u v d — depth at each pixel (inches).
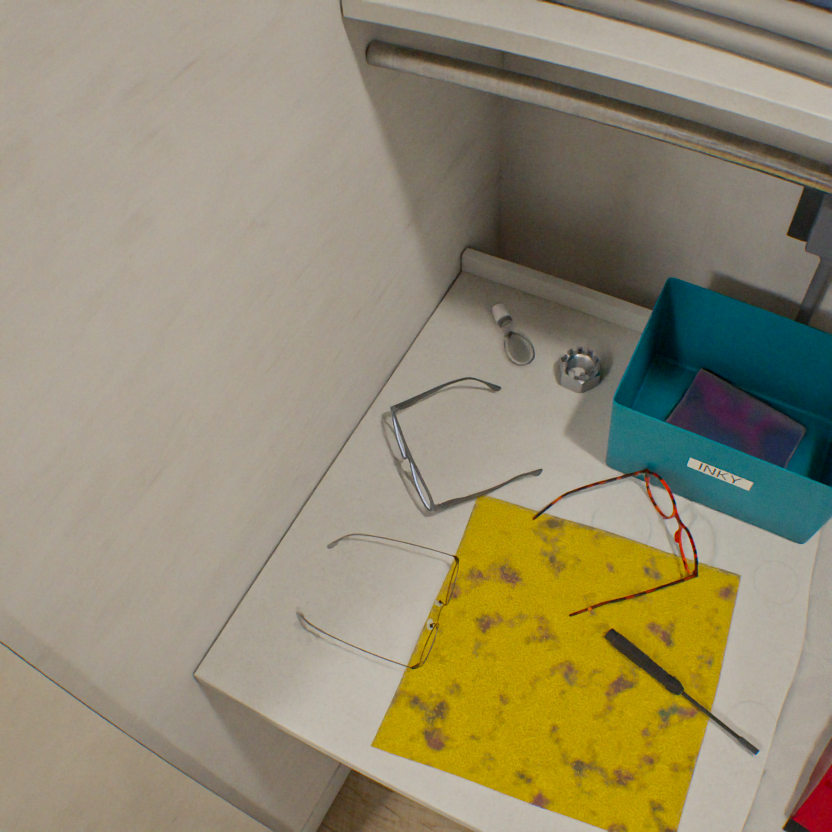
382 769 29.87
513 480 36.68
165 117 19.56
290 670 32.25
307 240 28.39
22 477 19.67
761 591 32.97
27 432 19.29
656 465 34.60
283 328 29.21
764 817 27.80
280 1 21.69
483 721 30.66
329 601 33.87
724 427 37.15
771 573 33.39
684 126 23.47
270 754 45.22
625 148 39.09
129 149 18.88
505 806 28.85
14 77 15.01
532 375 39.91
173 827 31.22
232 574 32.67
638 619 32.61
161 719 31.34
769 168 22.82
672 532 34.78
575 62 22.10
